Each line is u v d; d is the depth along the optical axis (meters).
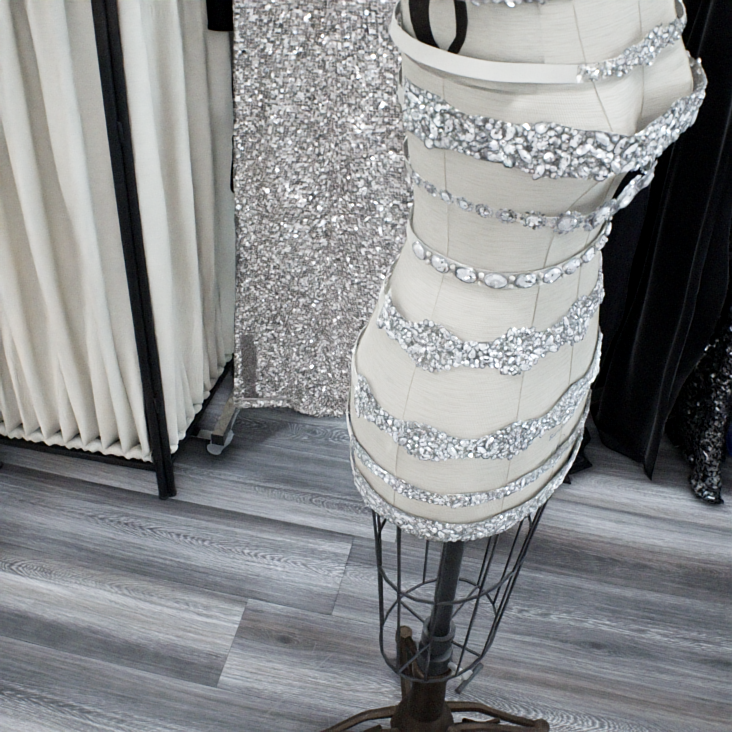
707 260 2.018
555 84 0.764
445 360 0.974
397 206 1.894
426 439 1.025
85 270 1.800
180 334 2.142
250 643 1.997
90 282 1.813
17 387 2.101
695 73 0.897
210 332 2.252
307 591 2.101
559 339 0.998
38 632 1.982
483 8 0.722
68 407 2.113
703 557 2.222
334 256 1.982
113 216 1.783
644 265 2.206
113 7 1.496
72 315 1.974
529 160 0.800
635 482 2.386
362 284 2.022
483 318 0.954
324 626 2.038
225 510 2.255
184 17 1.745
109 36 1.526
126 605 2.046
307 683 1.936
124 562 2.128
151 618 2.026
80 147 1.632
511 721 1.766
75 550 2.144
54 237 1.834
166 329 1.959
